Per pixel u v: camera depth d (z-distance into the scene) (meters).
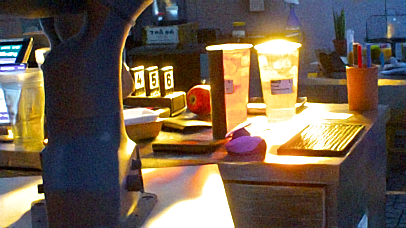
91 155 0.994
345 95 4.560
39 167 1.444
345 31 4.483
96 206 0.959
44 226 0.977
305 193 1.251
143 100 1.719
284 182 1.259
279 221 1.279
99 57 1.007
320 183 1.234
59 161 0.993
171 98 1.695
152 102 1.711
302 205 1.258
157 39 4.634
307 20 4.559
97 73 1.009
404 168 4.505
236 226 1.312
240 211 1.303
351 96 1.665
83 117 1.012
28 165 1.454
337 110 1.677
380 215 1.678
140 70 1.762
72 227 0.958
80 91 1.005
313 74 3.474
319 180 1.234
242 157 1.307
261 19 4.669
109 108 1.028
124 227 0.960
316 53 3.629
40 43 1.823
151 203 1.058
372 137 1.495
